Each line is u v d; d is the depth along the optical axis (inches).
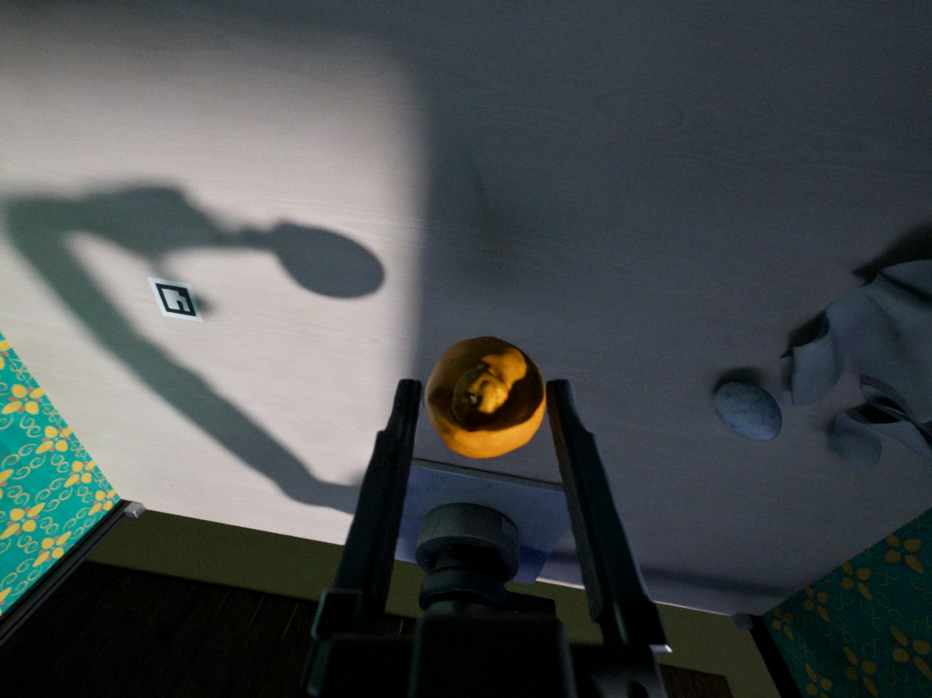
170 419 18.46
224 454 19.67
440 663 2.61
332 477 19.77
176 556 106.21
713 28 8.19
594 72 8.86
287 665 102.08
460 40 8.80
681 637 99.49
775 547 18.93
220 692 96.02
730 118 9.07
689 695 106.56
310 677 3.45
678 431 15.13
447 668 2.59
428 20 8.65
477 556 17.69
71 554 20.89
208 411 17.77
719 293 11.62
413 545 21.96
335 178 10.93
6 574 18.08
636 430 15.36
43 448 18.75
